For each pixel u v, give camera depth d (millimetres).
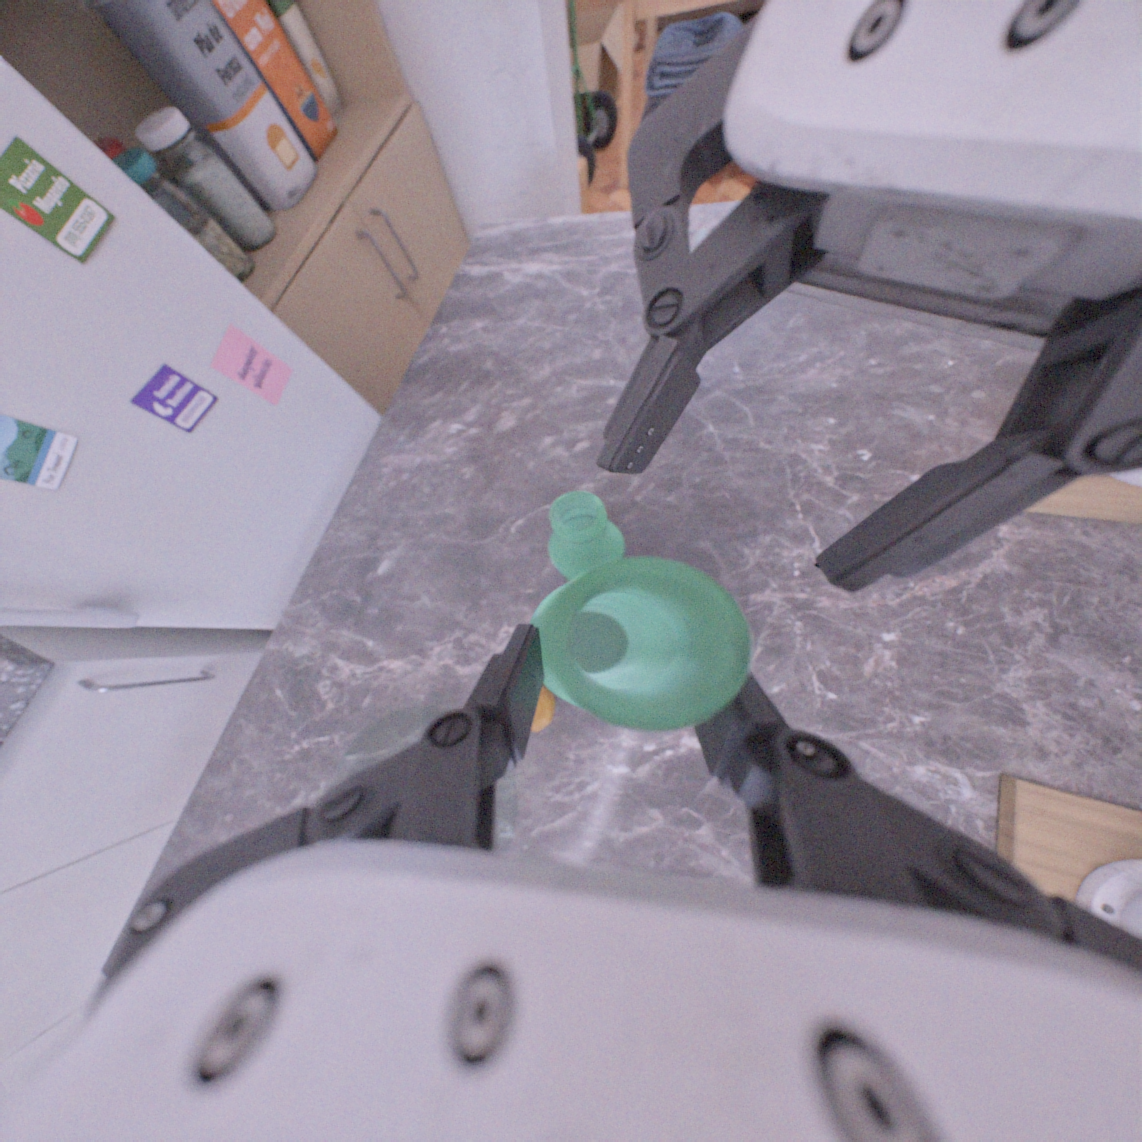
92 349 305
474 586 422
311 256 612
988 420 355
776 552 361
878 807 50
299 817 54
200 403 382
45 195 262
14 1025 468
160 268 326
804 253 74
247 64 524
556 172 765
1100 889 235
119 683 454
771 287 76
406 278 794
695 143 67
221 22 490
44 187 260
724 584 363
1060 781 271
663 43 1325
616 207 1643
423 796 51
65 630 486
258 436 446
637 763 334
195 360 368
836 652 325
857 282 76
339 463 566
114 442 334
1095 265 51
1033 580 310
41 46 488
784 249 66
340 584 464
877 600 330
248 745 425
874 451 369
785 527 366
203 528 423
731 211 63
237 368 403
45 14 483
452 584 429
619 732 344
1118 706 276
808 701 319
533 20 577
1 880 412
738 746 65
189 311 353
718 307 85
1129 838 245
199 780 426
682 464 411
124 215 298
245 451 438
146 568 386
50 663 385
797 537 361
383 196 688
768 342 433
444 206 827
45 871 446
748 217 62
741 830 303
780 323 437
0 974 438
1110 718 275
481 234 612
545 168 763
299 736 415
